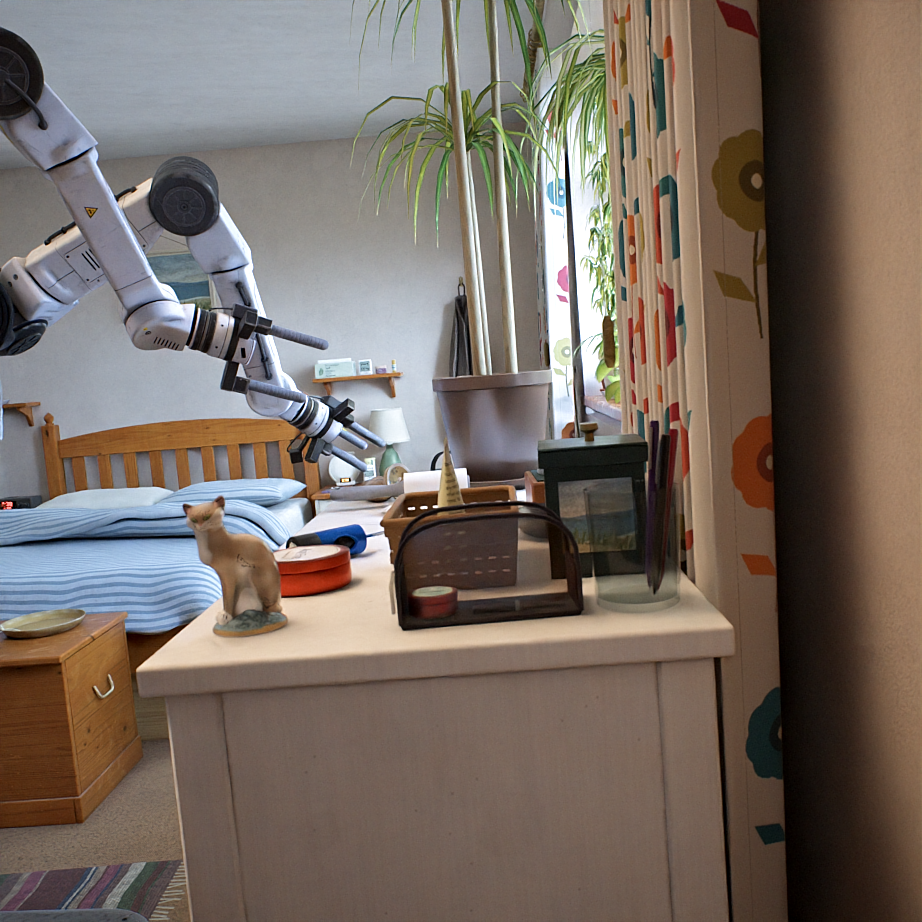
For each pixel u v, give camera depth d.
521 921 0.769
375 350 4.997
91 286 1.535
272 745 0.760
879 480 0.708
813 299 0.821
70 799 2.596
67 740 2.587
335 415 1.796
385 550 1.136
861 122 0.689
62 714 2.579
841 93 0.722
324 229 4.940
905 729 0.696
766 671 0.807
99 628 2.799
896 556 0.688
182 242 4.967
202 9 3.082
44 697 2.576
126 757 2.915
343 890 0.770
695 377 0.829
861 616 0.766
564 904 0.766
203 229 1.509
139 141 4.629
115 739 2.865
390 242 4.937
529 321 4.959
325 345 1.446
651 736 0.750
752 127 0.774
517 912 0.768
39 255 1.503
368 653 0.727
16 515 3.908
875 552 0.726
